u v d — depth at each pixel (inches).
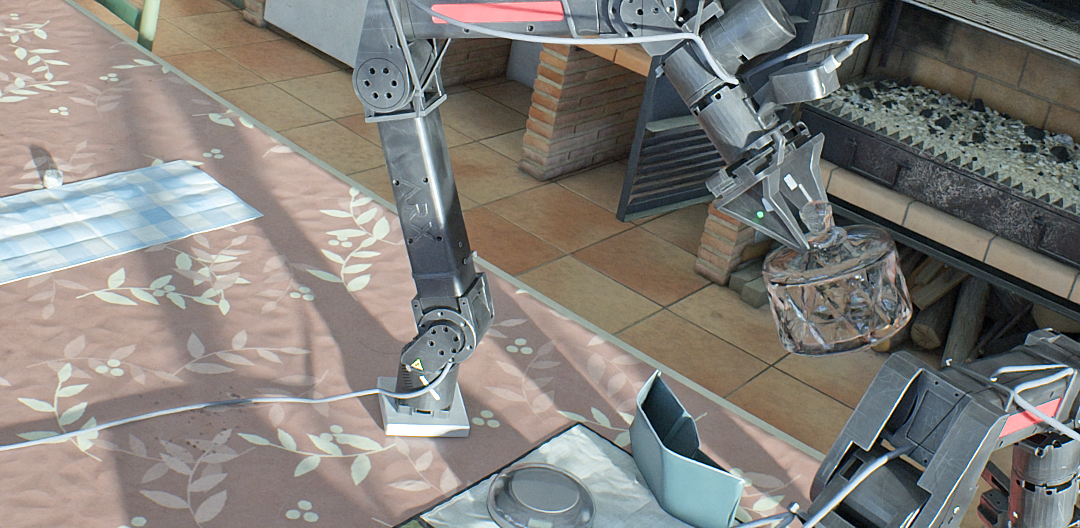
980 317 119.11
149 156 64.47
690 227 139.84
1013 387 29.84
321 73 162.67
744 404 105.94
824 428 104.37
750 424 51.41
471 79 170.84
